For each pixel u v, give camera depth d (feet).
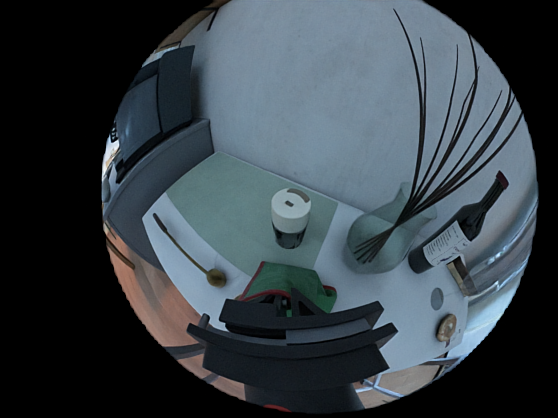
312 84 0.739
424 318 0.513
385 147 0.854
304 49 0.565
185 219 0.702
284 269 0.584
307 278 0.565
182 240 0.594
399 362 0.258
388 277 0.780
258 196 1.044
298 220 0.587
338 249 0.887
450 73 0.307
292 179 1.354
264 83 0.805
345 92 0.715
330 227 1.003
